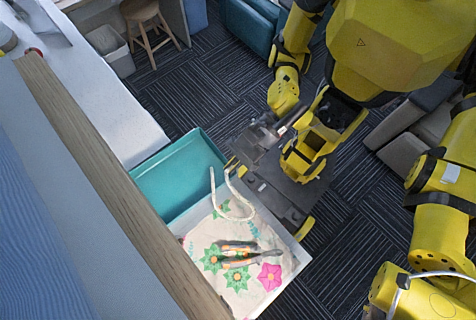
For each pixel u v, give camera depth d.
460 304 0.311
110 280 0.201
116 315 0.182
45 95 0.354
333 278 1.543
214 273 0.726
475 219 0.440
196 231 0.772
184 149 0.876
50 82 0.363
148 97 2.052
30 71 0.371
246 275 0.725
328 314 1.469
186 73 2.153
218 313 0.253
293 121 0.610
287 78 0.650
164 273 0.267
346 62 0.608
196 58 2.219
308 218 1.503
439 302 0.309
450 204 0.425
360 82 0.634
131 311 0.189
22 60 0.378
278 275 0.726
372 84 0.614
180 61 2.204
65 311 0.120
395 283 0.326
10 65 0.324
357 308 1.482
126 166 0.853
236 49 2.265
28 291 0.115
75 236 0.207
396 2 0.481
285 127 0.615
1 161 0.156
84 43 1.070
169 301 0.221
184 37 2.203
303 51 0.787
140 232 0.283
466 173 0.440
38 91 0.357
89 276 0.195
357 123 0.843
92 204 0.244
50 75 0.368
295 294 1.507
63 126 0.335
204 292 0.260
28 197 0.152
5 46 1.019
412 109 1.340
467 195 0.430
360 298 1.503
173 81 2.118
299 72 0.804
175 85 2.102
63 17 1.128
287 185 1.595
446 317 0.299
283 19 1.658
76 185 0.249
